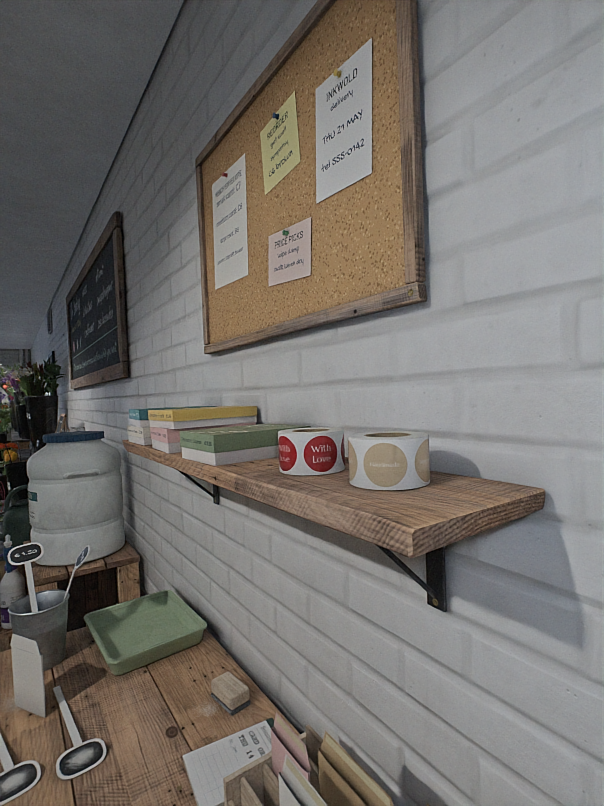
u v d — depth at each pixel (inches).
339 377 23.62
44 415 123.97
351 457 16.02
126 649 37.61
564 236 13.91
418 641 19.86
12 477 80.76
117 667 33.94
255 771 22.03
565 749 14.72
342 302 22.40
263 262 28.87
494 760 17.08
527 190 14.88
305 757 19.88
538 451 15.05
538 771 15.49
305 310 25.16
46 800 23.77
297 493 15.27
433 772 19.68
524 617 15.68
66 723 28.79
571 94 13.57
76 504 57.70
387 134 19.31
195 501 43.26
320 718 26.81
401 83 18.13
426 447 15.56
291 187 25.73
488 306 16.35
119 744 27.44
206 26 35.86
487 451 16.55
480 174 16.37
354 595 23.49
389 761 21.86
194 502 43.51
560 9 13.75
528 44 14.57
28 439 177.93
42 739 28.10
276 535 30.33
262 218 28.70
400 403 20.01
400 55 18.10
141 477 60.25
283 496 15.90
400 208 18.90
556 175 14.10
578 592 14.10
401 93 18.16
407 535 10.98
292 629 28.96
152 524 57.31
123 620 42.57
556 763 14.95
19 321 188.07
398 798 21.51
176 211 43.69
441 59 17.44
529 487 14.81
